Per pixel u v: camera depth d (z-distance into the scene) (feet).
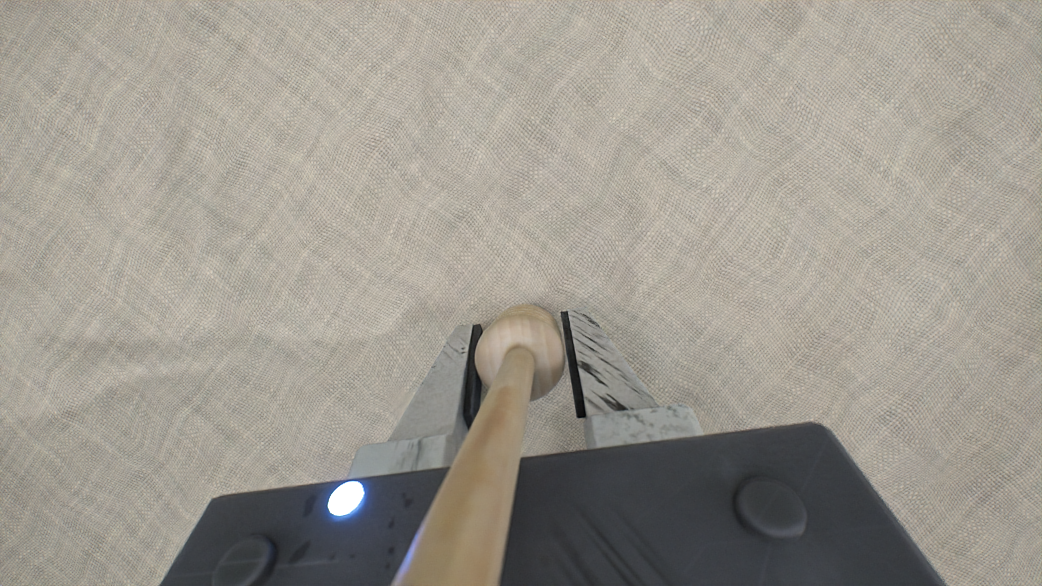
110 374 0.421
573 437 0.398
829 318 0.379
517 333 0.307
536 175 0.384
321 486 0.180
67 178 0.410
